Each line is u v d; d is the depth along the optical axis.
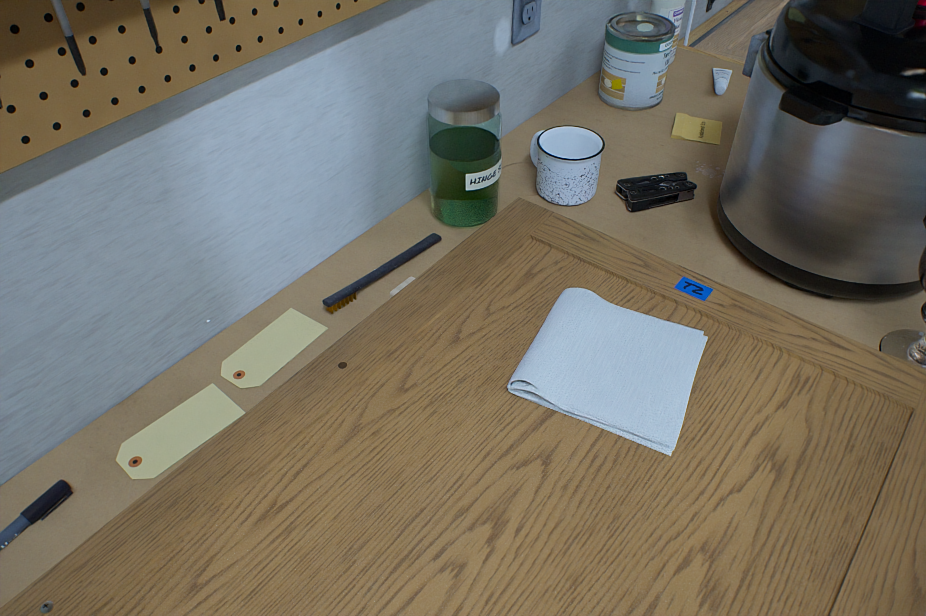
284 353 0.788
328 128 0.816
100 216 0.636
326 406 0.662
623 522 0.579
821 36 0.707
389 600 0.533
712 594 0.534
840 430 0.643
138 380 0.751
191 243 0.730
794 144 0.755
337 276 0.884
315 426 0.652
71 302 0.649
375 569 0.551
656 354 0.703
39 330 0.635
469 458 0.625
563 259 0.823
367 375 0.692
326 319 0.829
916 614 0.515
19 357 0.630
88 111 0.561
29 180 0.572
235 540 0.570
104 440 0.705
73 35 0.487
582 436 0.641
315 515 0.586
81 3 0.522
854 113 0.697
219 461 0.619
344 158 0.859
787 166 0.773
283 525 0.579
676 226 0.953
